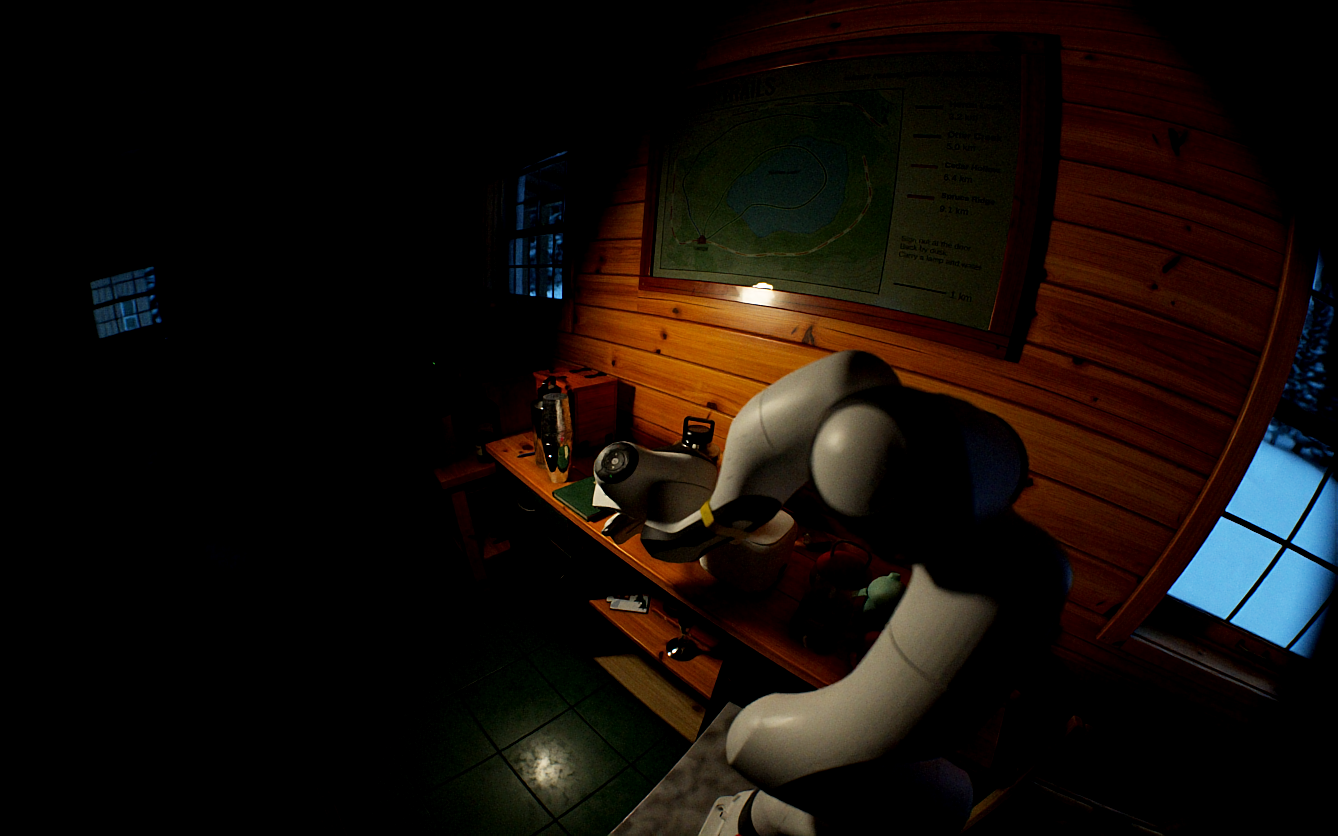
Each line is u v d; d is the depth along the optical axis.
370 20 0.760
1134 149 0.316
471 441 1.643
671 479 0.568
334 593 1.503
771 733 0.290
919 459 0.188
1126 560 0.513
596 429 1.333
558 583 1.195
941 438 0.188
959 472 0.187
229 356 2.589
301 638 1.223
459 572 1.805
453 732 1.056
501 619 1.580
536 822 0.823
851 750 0.230
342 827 0.623
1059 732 0.367
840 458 0.220
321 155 2.113
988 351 0.629
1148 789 0.349
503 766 0.981
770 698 0.335
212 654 0.969
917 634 0.215
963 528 0.184
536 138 1.224
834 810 0.238
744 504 0.409
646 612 1.177
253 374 2.840
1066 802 0.314
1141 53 0.208
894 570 0.867
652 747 1.122
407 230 2.958
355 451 2.817
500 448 1.313
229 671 0.942
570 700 1.265
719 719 0.623
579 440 1.296
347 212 2.945
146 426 1.881
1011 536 0.190
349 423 3.315
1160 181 0.308
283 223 2.519
